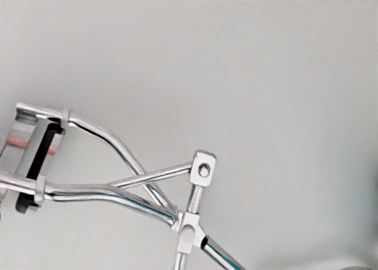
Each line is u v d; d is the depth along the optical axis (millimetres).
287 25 112
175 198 120
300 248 122
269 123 116
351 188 119
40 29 113
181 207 121
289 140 117
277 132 117
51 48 114
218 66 114
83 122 114
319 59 113
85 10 112
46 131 114
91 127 113
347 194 119
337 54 113
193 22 112
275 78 114
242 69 114
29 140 113
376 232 121
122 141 112
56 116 114
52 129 114
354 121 116
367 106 115
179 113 116
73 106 116
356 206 120
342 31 112
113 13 112
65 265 124
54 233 123
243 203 120
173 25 112
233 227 121
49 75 115
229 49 113
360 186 119
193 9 112
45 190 86
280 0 111
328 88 114
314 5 111
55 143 112
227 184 119
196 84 115
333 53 113
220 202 120
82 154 119
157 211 102
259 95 115
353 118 115
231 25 112
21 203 87
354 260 122
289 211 120
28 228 123
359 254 122
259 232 121
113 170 119
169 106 116
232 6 111
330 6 111
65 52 114
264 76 114
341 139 117
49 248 124
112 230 122
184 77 115
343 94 114
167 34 113
